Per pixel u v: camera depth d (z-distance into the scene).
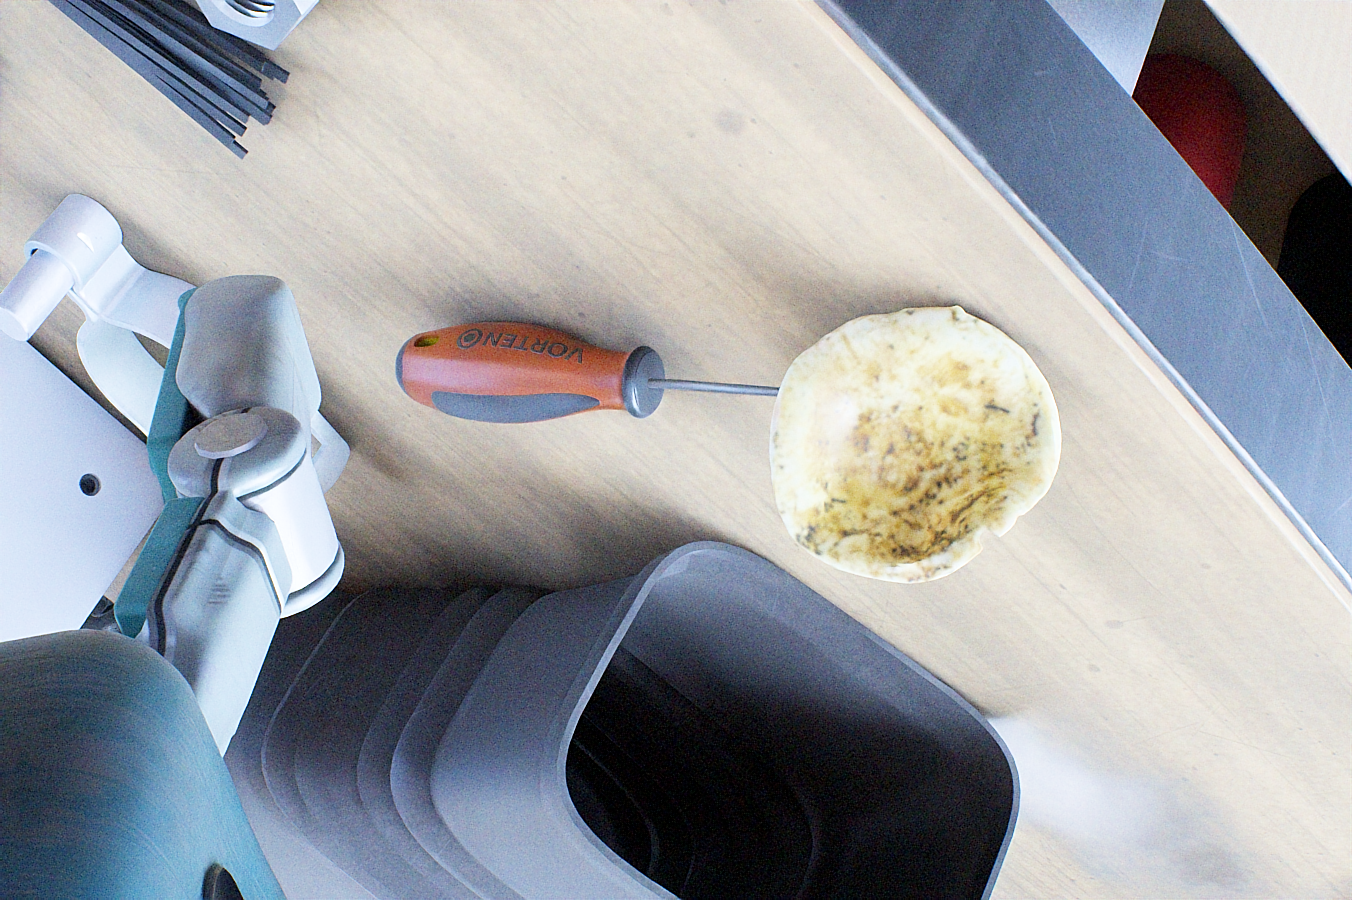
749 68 0.307
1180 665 0.404
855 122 0.307
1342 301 0.822
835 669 0.477
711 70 0.312
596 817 0.661
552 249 0.382
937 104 0.301
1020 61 0.322
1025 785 0.496
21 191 0.477
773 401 0.392
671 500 0.451
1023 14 0.327
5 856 0.078
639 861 0.646
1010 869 0.553
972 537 0.330
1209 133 0.853
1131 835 0.493
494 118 0.353
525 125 0.350
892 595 0.440
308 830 0.530
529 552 0.516
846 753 0.517
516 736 0.437
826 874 0.537
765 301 0.363
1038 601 0.410
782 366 0.379
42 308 0.448
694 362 0.394
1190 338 0.334
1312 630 0.367
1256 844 0.462
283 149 0.397
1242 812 0.451
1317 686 0.384
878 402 0.339
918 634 0.450
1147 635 0.400
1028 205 0.311
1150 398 0.331
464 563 0.545
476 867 0.474
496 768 0.438
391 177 0.387
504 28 0.328
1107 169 0.331
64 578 0.551
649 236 0.363
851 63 0.295
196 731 0.096
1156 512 0.360
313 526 0.140
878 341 0.335
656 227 0.359
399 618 0.543
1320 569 0.350
